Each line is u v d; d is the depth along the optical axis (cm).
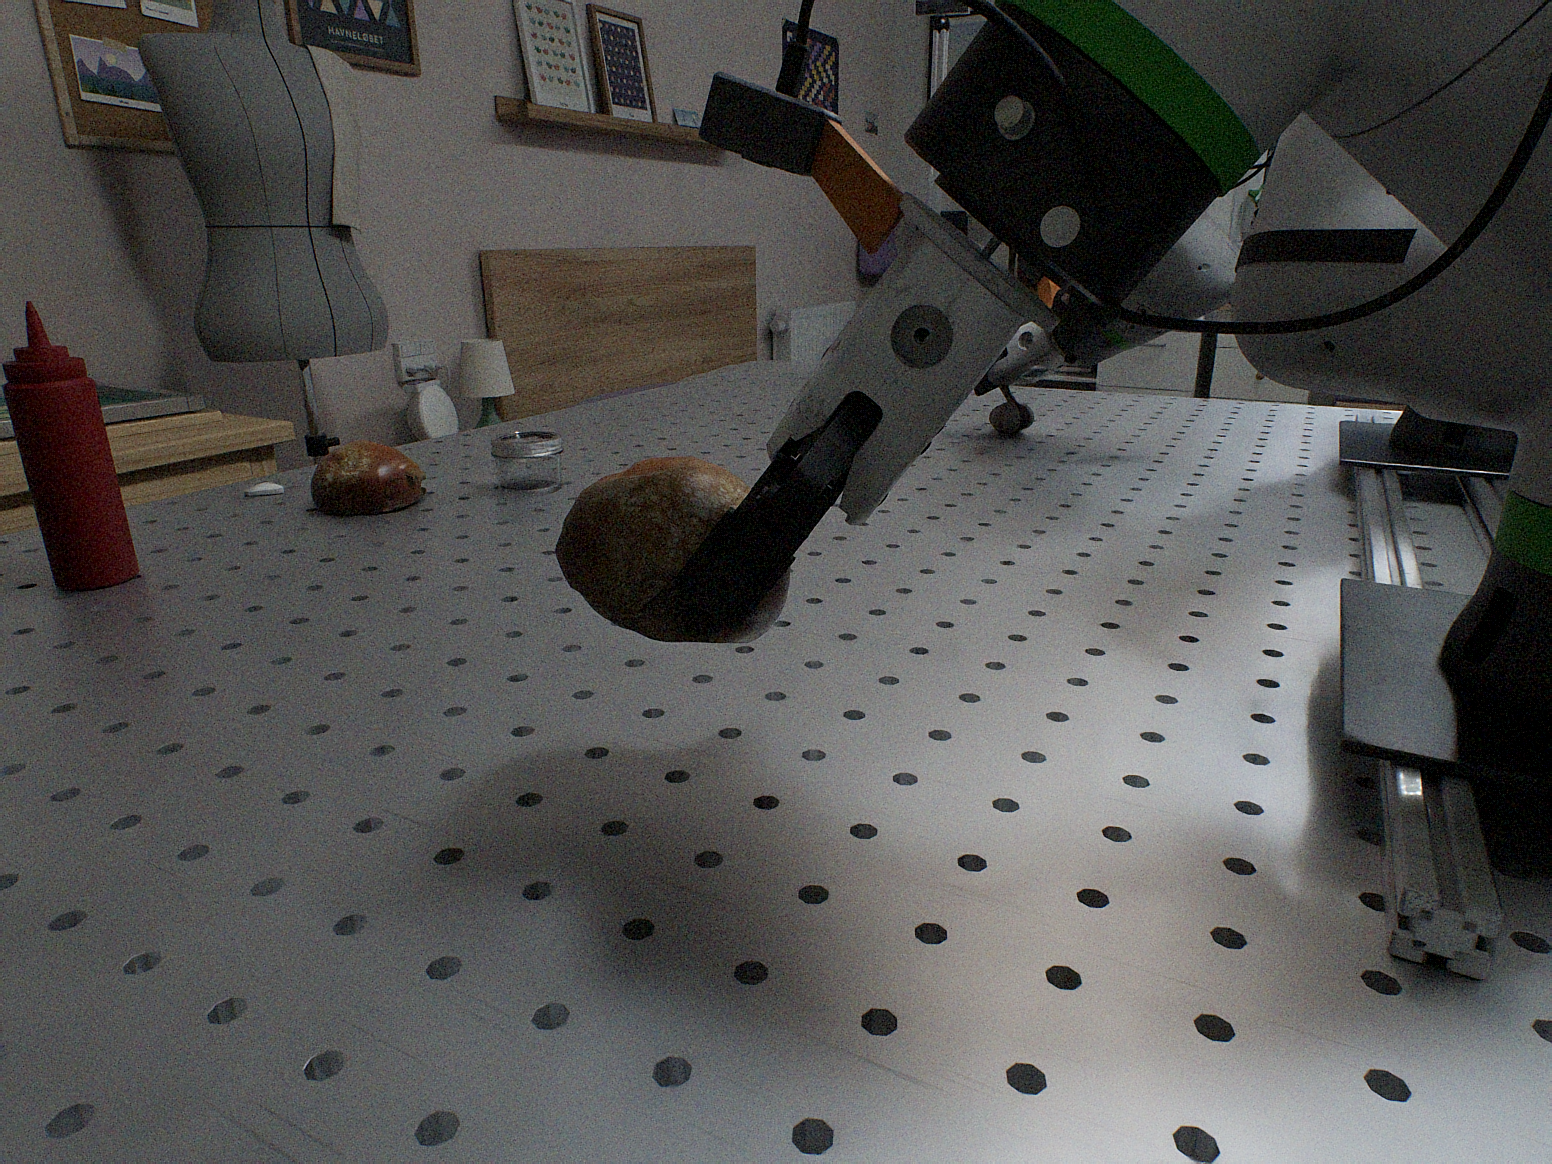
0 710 55.1
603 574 38.8
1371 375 52.9
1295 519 91.6
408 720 53.8
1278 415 143.3
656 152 320.4
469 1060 31.5
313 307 177.3
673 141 319.8
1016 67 30.5
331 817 44.8
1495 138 29.8
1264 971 35.1
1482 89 29.0
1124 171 30.3
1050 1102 29.9
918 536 86.3
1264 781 47.3
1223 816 44.5
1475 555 80.5
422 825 44.1
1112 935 37.0
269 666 60.6
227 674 59.6
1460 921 34.2
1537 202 30.8
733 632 40.4
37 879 40.5
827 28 404.6
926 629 65.9
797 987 34.5
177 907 38.8
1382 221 50.5
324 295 178.9
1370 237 50.5
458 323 259.6
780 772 48.3
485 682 58.3
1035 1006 33.6
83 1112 30.1
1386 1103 29.8
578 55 278.1
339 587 74.4
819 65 403.5
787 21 376.9
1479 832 38.0
